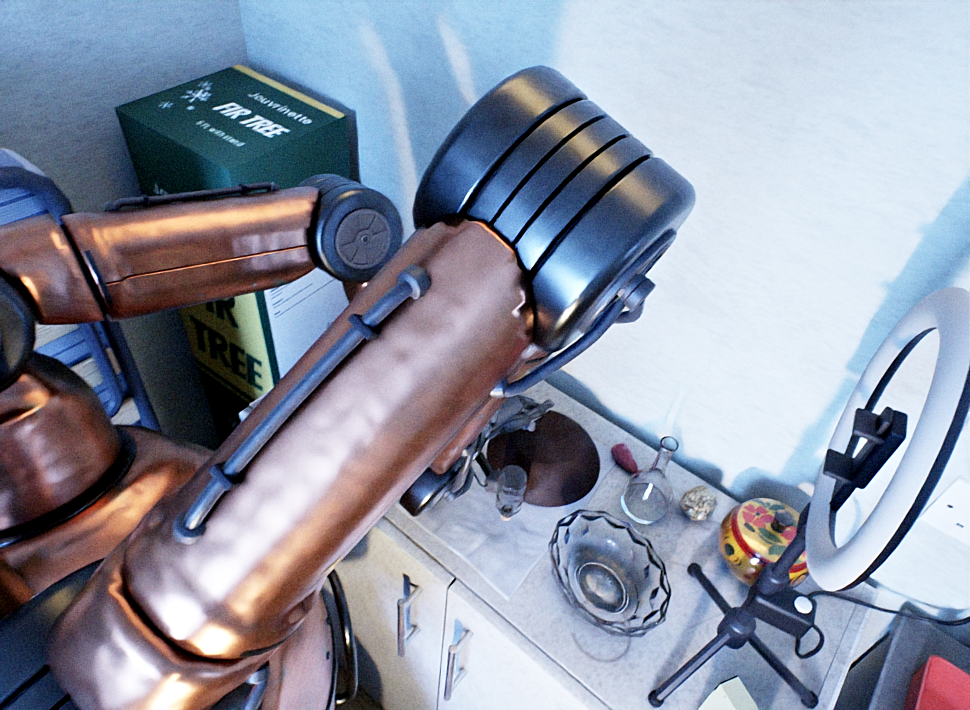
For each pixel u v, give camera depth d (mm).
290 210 631
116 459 608
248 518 282
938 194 693
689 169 842
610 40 823
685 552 988
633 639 895
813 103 719
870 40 663
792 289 838
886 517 479
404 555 964
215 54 1244
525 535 985
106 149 1175
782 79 726
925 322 582
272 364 1302
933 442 462
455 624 972
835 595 958
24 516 548
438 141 1090
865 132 704
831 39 682
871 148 708
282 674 529
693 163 835
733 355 942
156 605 285
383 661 1300
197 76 1237
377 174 1231
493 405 434
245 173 1038
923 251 727
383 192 1247
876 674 909
